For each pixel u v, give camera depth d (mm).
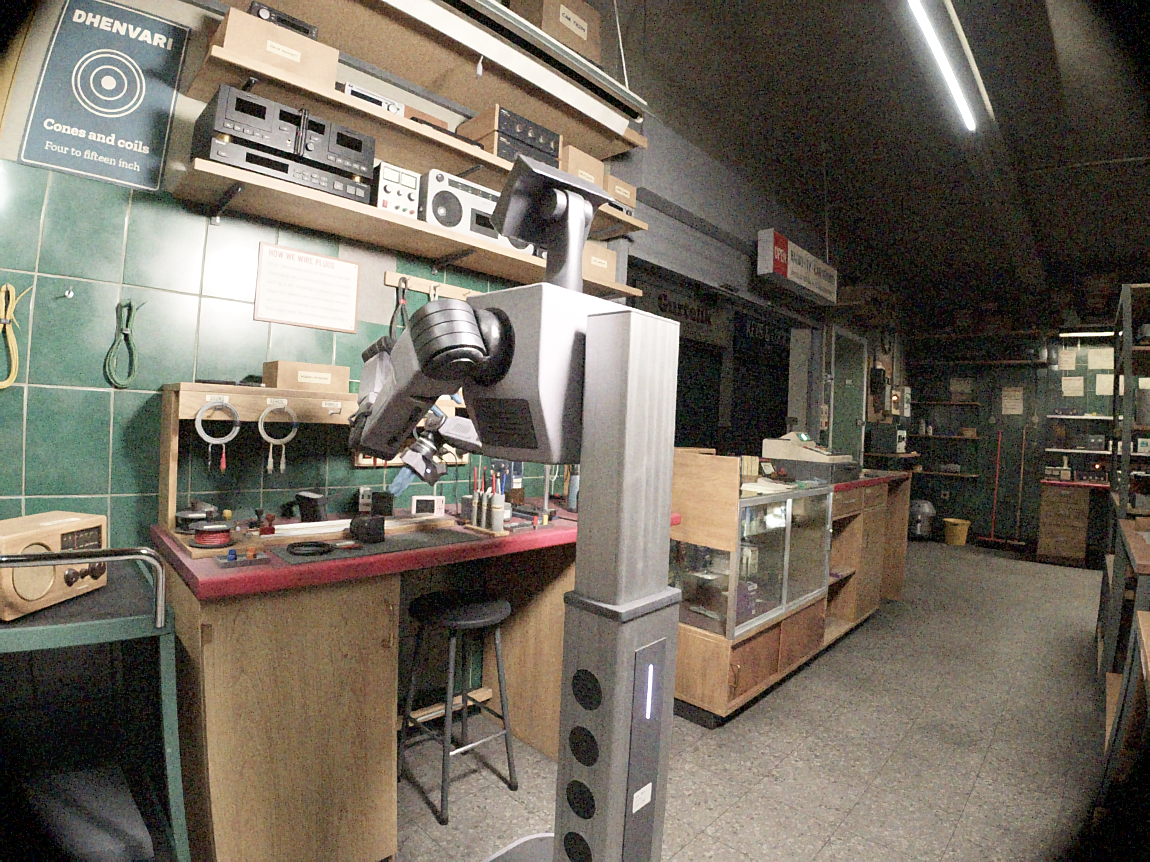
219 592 1059
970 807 1642
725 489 2184
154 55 1397
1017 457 5975
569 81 1943
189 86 1437
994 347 6179
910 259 5957
